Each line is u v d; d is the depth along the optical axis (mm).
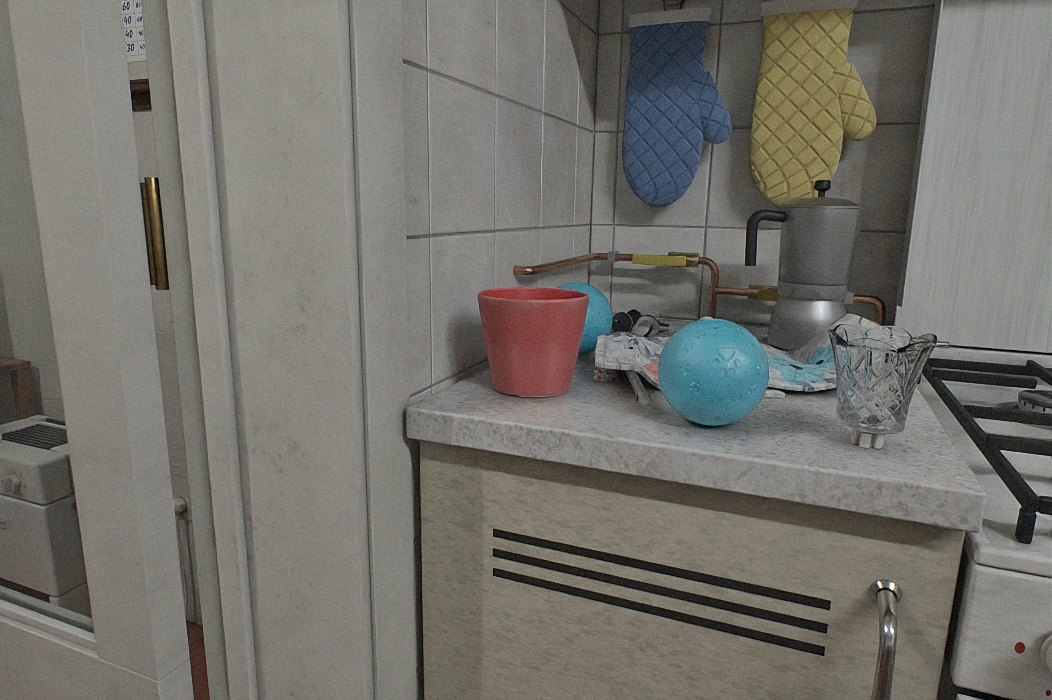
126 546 625
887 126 934
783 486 484
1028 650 453
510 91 775
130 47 1440
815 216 814
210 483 633
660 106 998
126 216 571
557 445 548
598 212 1116
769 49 930
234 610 638
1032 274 851
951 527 446
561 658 610
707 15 953
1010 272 859
